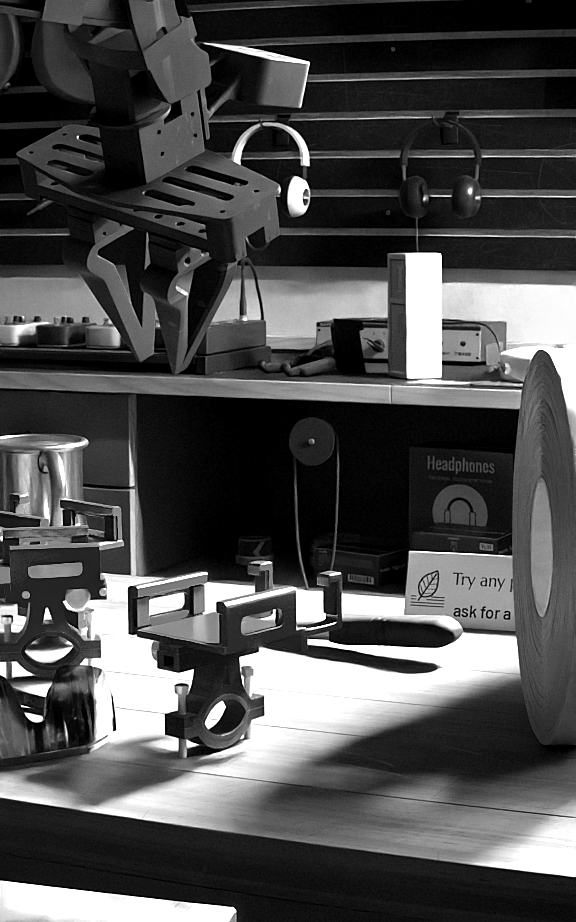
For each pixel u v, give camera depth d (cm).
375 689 126.4
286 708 121.6
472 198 347.7
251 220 89.8
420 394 302.2
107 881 103.1
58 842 101.2
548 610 110.4
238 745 113.0
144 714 120.1
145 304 99.6
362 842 95.2
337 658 135.3
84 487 331.3
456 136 356.5
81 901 82.9
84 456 330.5
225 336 329.1
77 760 109.7
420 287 311.5
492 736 114.7
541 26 347.5
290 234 372.9
